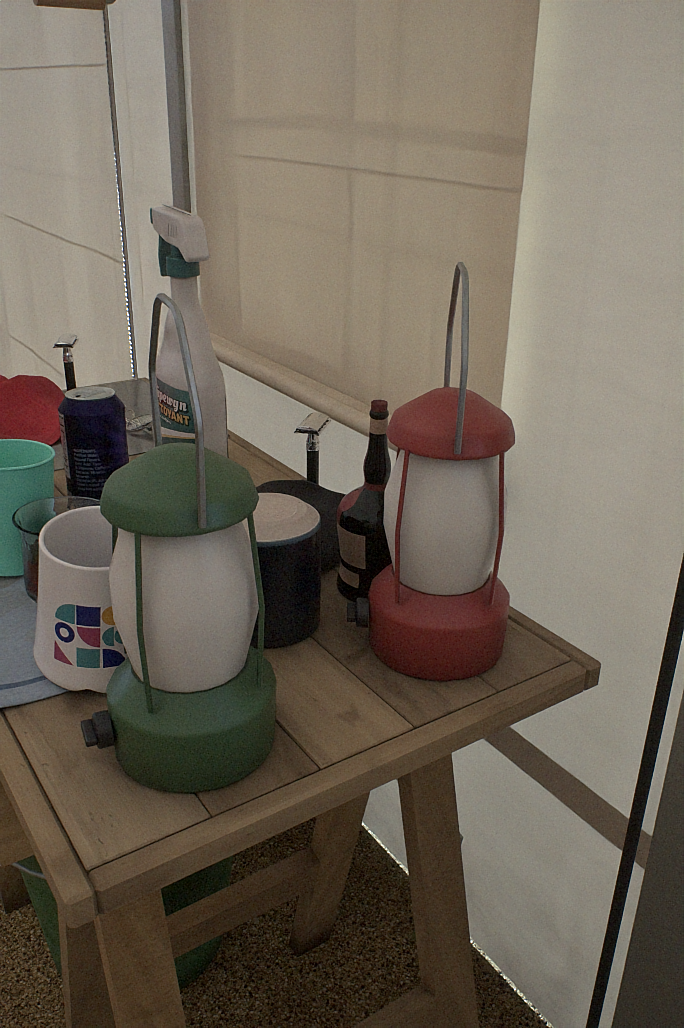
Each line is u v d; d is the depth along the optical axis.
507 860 0.996
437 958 0.801
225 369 1.314
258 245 1.120
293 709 0.602
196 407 0.432
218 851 0.504
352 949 1.082
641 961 0.772
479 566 0.613
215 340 1.236
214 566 0.484
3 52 1.852
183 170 1.256
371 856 1.215
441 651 0.620
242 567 0.499
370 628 0.665
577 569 0.805
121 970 0.631
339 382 1.037
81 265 1.739
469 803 1.034
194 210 1.283
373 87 0.869
